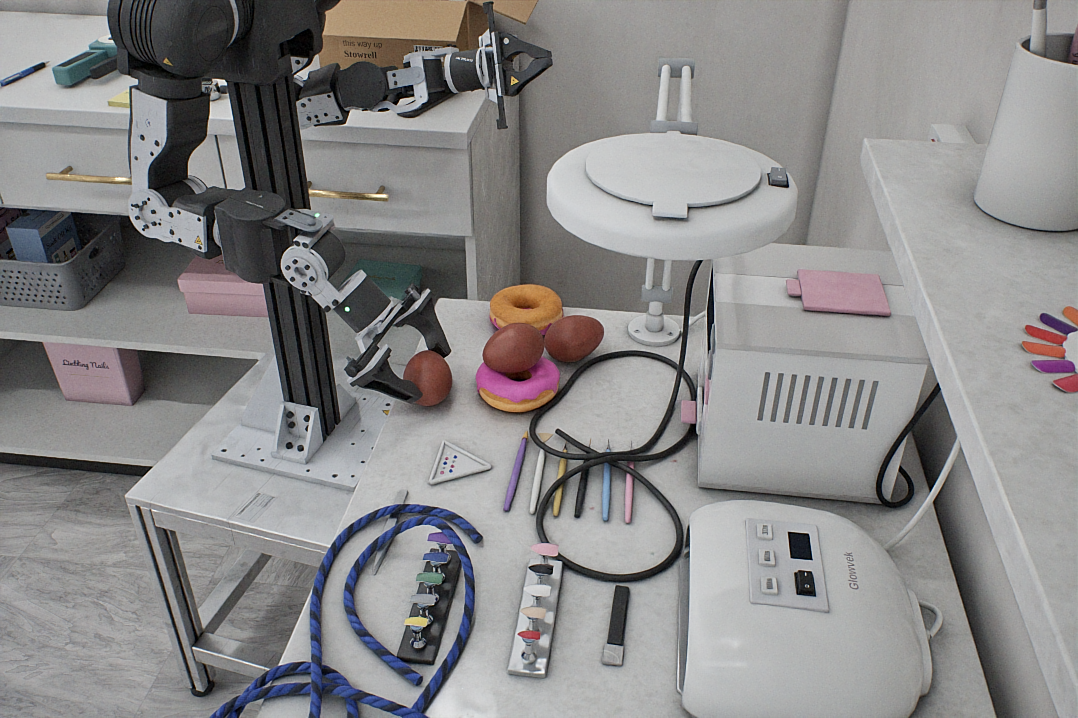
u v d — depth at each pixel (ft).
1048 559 1.198
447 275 7.112
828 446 3.264
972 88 3.545
